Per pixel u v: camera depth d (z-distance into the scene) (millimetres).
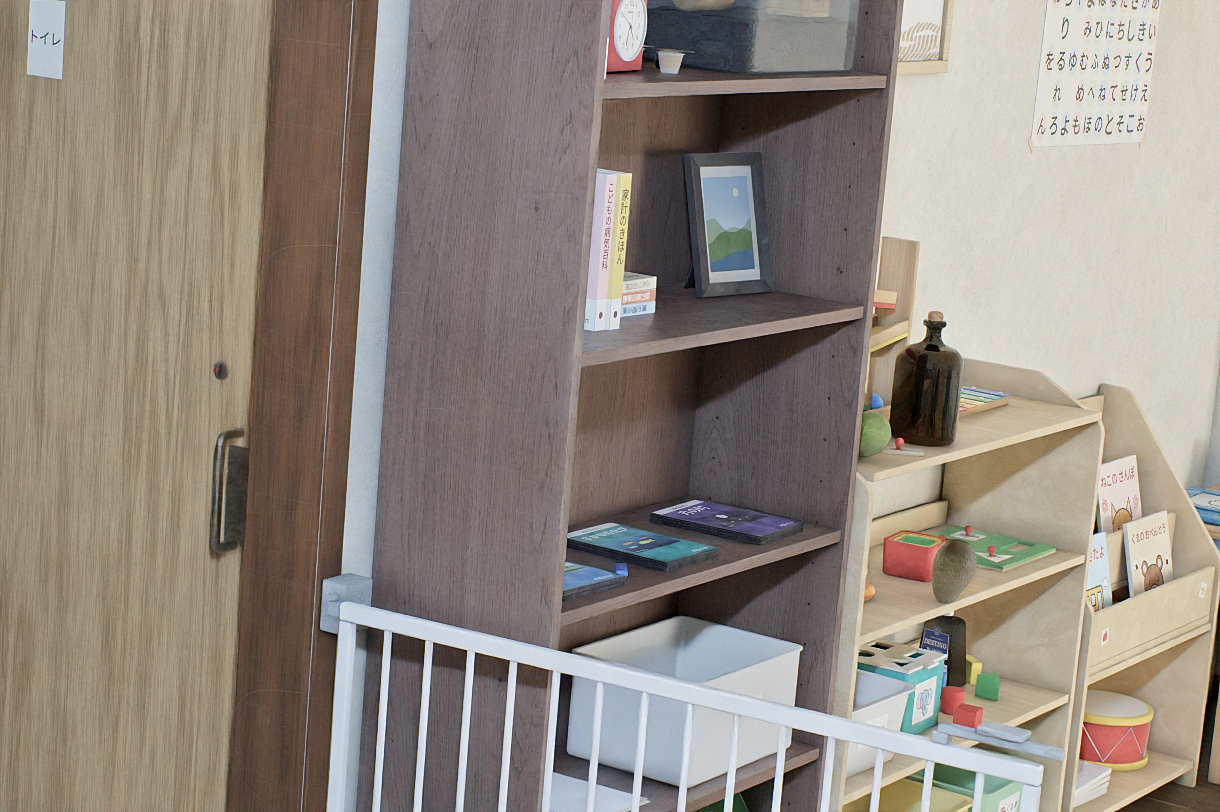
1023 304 5342
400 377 3719
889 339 4619
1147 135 5687
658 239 4198
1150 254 5806
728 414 4340
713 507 4264
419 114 3652
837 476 4243
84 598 4089
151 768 4051
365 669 3809
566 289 3552
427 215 3663
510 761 3687
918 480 5104
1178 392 6064
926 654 4792
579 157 3518
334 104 3578
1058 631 5078
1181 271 5960
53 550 4114
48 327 4068
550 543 3610
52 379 4076
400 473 3737
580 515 4153
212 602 3947
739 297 4169
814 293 4230
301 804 3754
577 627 4199
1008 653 5140
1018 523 5099
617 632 4295
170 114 3889
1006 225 5222
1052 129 5311
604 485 4193
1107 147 5536
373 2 3576
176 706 4009
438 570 3719
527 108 3554
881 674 4708
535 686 3650
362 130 3603
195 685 3984
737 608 4371
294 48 3605
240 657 3776
